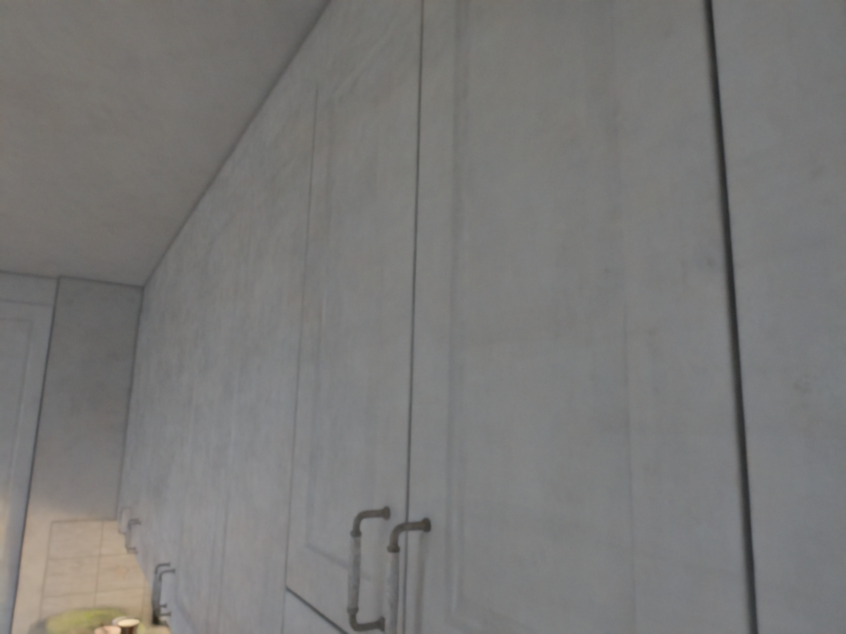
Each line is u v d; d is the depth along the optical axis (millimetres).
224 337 1179
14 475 2562
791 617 235
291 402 786
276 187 978
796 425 243
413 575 480
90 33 978
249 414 955
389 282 580
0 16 938
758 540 250
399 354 545
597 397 337
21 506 2559
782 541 242
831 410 232
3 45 1013
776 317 255
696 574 272
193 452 1313
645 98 332
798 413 243
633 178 333
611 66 363
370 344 601
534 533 367
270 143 1048
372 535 557
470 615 416
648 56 333
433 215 521
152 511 1741
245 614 852
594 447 334
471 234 466
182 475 1395
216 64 1059
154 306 2318
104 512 2675
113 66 1071
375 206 629
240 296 1103
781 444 247
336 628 594
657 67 327
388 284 581
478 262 454
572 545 339
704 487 274
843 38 244
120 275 2683
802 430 241
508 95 446
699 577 271
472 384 442
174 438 1552
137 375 2575
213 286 1338
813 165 249
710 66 300
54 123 1287
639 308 319
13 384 2608
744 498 261
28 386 2637
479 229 458
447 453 460
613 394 331
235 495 972
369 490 569
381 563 527
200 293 1471
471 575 415
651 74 330
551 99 402
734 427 266
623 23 353
